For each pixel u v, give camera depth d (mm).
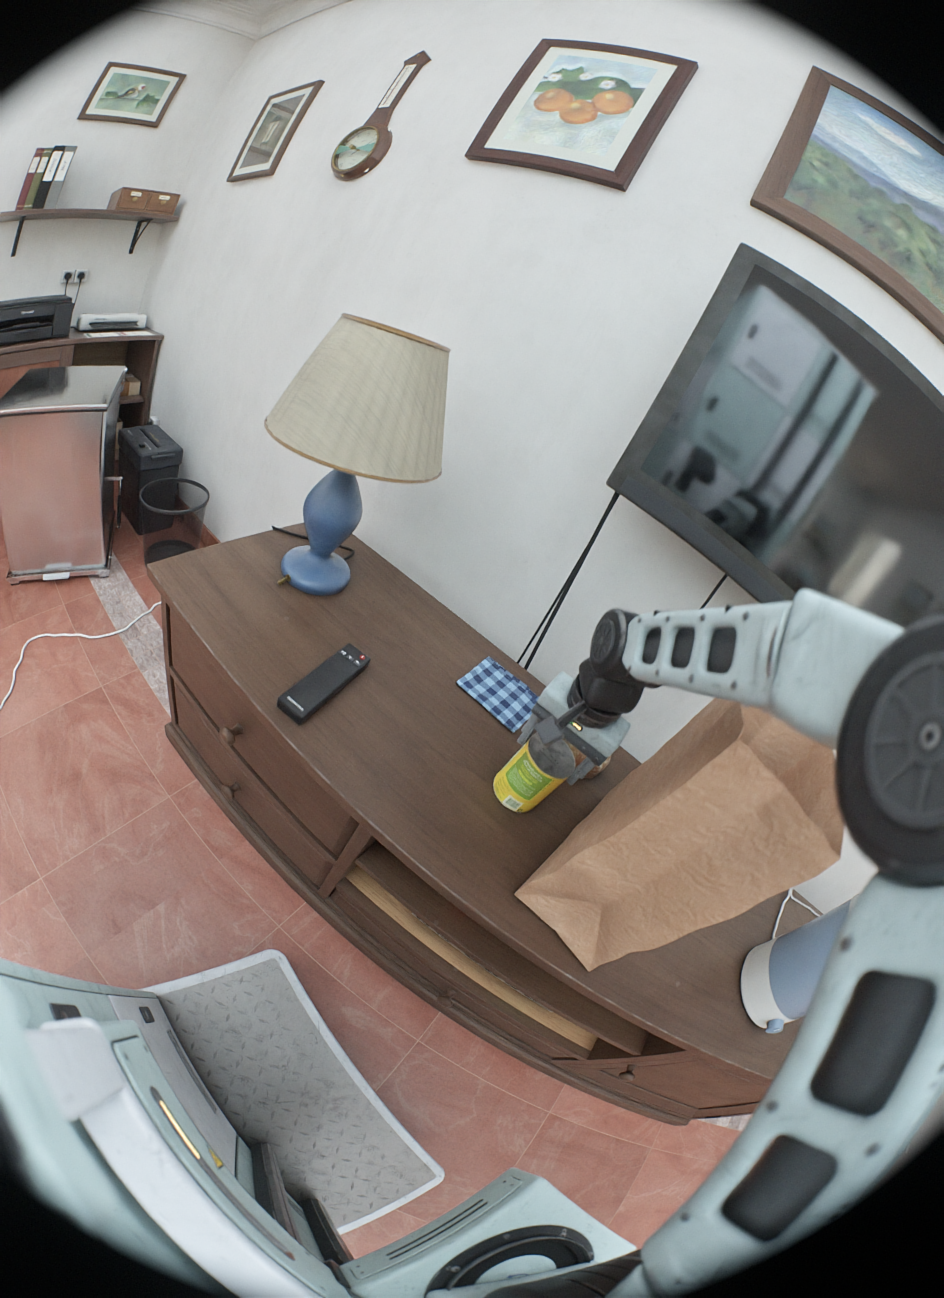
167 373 1388
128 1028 134
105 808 733
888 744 98
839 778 117
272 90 588
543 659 935
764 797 283
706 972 452
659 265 511
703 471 524
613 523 753
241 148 748
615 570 782
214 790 865
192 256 1086
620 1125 518
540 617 904
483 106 459
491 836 541
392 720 626
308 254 851
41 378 796
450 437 865
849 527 422
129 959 528
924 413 284
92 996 193
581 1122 527
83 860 620
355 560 897
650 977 432
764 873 269
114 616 1115
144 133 606
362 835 556
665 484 562
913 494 340
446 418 852
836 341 332
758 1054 330
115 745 853
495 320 712
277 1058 432
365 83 500
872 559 412
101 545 1121
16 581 963
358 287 826
